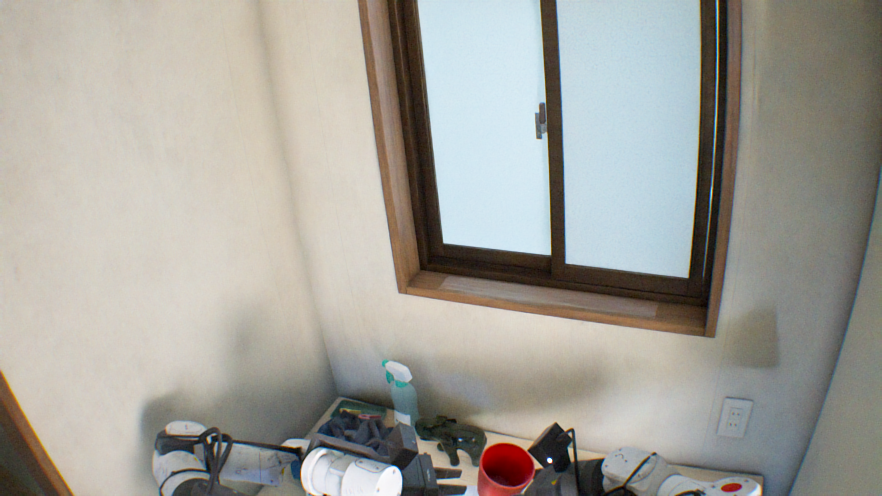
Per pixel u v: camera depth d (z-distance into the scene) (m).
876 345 0.862
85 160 0.958
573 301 1.392
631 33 1.125
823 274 1.095
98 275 1.015
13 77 0.784
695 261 1.281
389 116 1.353
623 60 1.158
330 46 1.303
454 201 1.498
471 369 1.577
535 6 1.202
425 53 1.347
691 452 1.427
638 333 1.334
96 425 1.018
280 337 1.561
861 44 0.873
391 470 0.709
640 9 1.095
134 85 1.037
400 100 1.383
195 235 1.249
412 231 1.519
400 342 1.631
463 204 1.492
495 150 1.393
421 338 1.594
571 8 1.149
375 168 1.407
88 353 1.000
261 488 1.519
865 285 0.988
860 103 0.921
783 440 1.303
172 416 1.216
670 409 1.393
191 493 0.773
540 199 1.405
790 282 1.134
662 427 1.427
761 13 0.933
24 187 0.841
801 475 1.248
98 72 0.952
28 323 0.869
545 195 1.396
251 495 1.480
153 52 1.065
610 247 1.359
